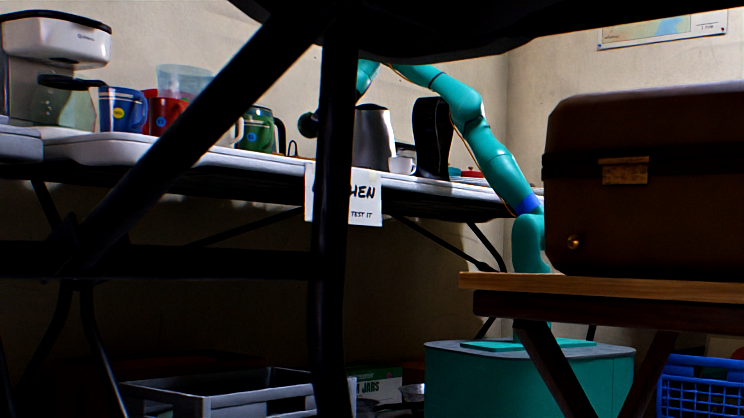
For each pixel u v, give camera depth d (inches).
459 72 138.66
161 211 96.82
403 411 109.75
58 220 75.86
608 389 79.67
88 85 77.07
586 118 31.73
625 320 30.98
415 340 133.44
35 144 62.42
